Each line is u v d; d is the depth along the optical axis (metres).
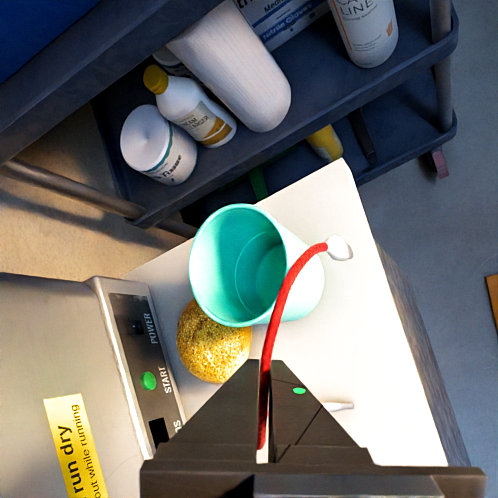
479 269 1.158
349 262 0.363
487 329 1.156
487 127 1.142
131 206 0.881
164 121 0.788
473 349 1.169
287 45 0.810
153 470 0.093
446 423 0.791
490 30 1.132
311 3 0.751
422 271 1.207
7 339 0.271
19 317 0.284
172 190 0.904
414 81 1.065
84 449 0.297
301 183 0.375
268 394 0.182
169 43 0.575
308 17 0.777
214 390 0.410
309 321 0.376
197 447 0.111
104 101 0.956
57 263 0.845
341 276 0.365
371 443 0.361
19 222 0.794
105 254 0.978
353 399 0.365
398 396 0.352
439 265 1.192
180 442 0.118
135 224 0.904
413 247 1.214
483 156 1.147
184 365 0.420
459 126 1.164
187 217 1.373
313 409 0.143
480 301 1.160
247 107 0.737
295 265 0.185
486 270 1.152
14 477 0.249
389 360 0.354
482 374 1.163
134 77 0.928
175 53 0.602
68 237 0.892
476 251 1.159
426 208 1.199
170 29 0.495
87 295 0.345
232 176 0.855
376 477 0.096
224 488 0.095
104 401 0.326
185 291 0.417
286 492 0.089
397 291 0.718
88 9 0.525
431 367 0.880
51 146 0.929
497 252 1.142
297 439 0.124
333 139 1.039
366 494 0.090
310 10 0.764
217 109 0.784
